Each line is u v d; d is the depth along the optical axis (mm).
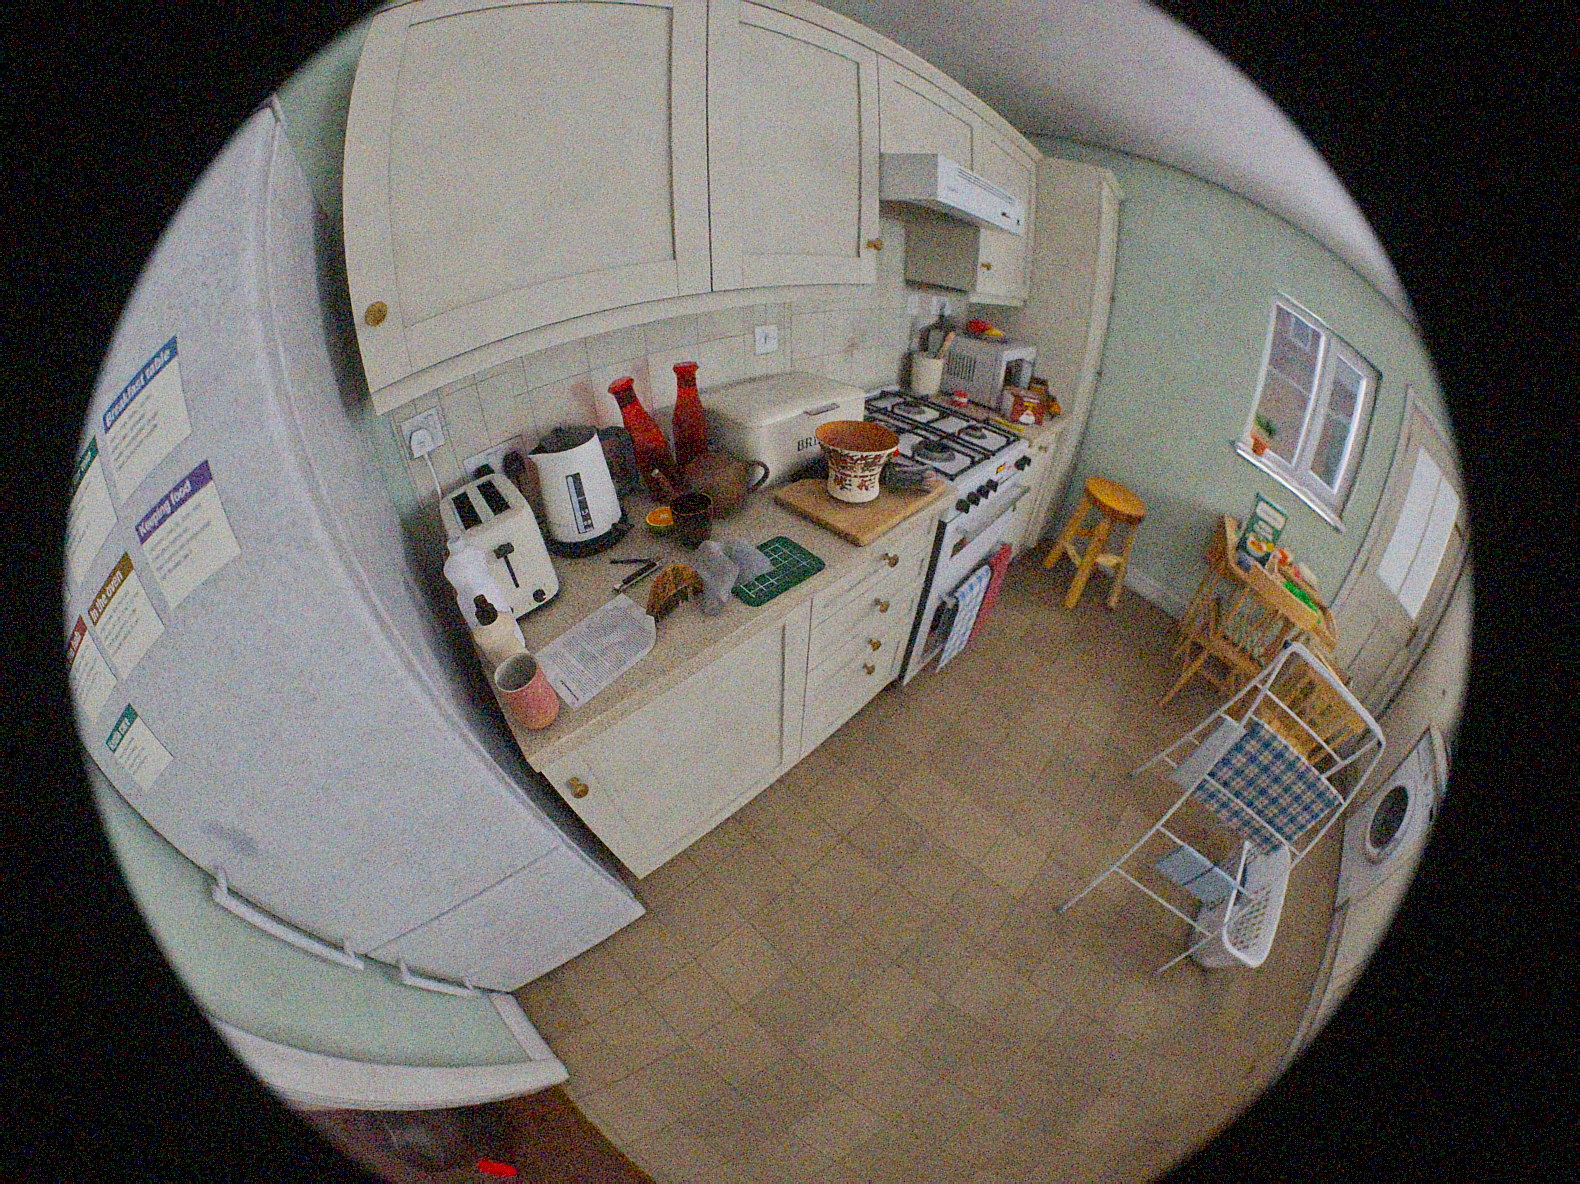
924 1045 779
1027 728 1587
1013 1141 410
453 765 450
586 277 564
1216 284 1005
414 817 428
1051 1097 509
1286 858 643
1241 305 947
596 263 566
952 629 1468
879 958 1018
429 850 464
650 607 729
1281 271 620
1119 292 1476
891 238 1289
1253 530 1139
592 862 890
